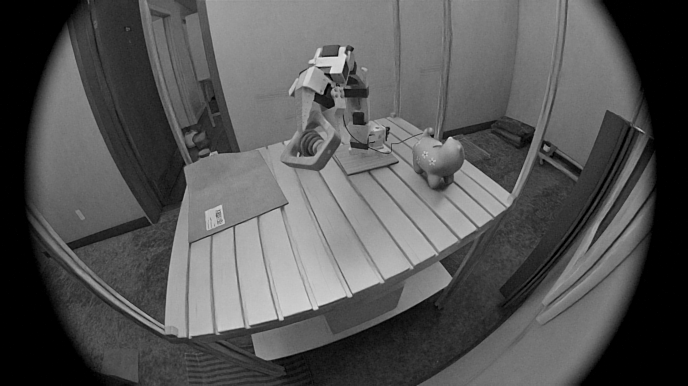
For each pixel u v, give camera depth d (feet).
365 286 1.142
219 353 1.172
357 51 4.613
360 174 1.969
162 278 3.494
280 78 4.377
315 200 1.743
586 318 0.333
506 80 6.869
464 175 1.842
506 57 6.218
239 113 4.446
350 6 3.934
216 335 0.926
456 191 1.686
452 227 1.402
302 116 0.988
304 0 3.568
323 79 1.028
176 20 8.297
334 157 2.225
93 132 2.947
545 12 4.141
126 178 3.877
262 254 1.356
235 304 1.060
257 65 4.034
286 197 1.794
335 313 1.855
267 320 0.993
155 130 5.383
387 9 4.198
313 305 1.103
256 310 1.038
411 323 2.836
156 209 4.987
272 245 1.411
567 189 4.556
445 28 1.521
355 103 1.806
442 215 1.501
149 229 4.655
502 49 5.945
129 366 1.769
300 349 2.065
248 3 3.219
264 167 2.159
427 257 1.245
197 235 1.474
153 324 0.755
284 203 1.721
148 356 2.078
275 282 1.187
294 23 3.800
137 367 1.819
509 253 3.480
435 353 2.373
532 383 0.296
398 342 2.619
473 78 6.224
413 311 2.994
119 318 2.489
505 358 0.729
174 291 1.084
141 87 4.548
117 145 3.557
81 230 3.686
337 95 1.055
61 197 2.947
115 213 4.130
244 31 3.529
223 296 1.096
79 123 2.631
